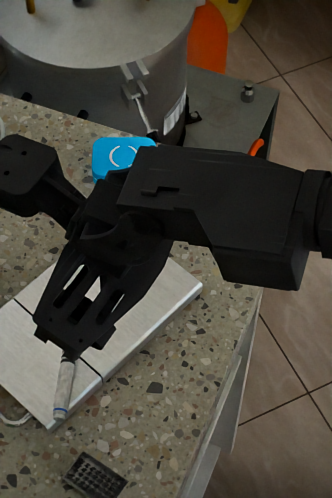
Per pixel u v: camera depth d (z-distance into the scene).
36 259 0.914
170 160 0.515
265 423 1.767
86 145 1.000
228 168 0.501
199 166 0.507
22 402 0.803
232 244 0.472
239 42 2.377
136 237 0.528
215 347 0.856
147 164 0.522
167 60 1.383
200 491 1.570
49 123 1.019
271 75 2.307
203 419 0.814
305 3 2.463
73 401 0.804
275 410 1.782
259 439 1.748
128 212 0.514
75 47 1.313
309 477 1.704
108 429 0.809
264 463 1.720
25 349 0.833
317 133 2.195
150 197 0.508
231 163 0.502
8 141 0.610
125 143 0.973
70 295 0.600
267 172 0.492
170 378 0.838
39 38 1.325
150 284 0.619
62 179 0.602
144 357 0.850
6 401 0.825
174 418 0.815
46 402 0.803
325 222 0.470
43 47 1.319
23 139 0.609
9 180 0.587
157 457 0.794
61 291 0.642
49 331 0.586
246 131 1.724
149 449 0.798
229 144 1.705
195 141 1.710
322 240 0.476
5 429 0.809
